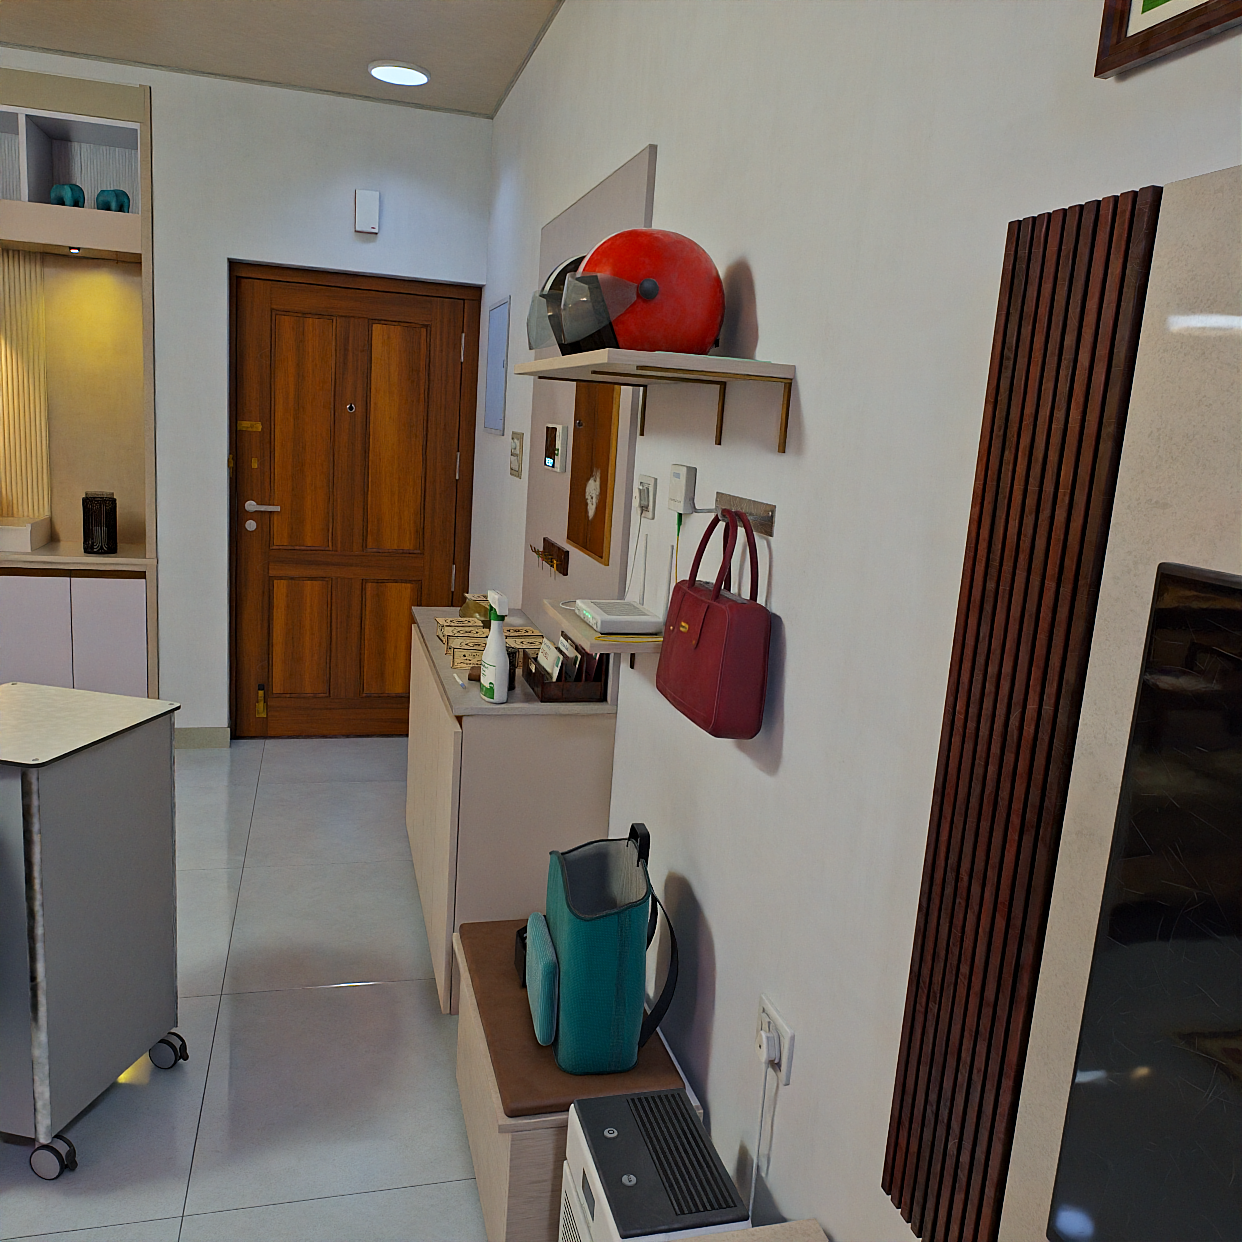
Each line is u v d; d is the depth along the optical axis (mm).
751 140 1741
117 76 4093
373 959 3014
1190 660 727
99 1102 2334
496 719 2396
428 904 2856
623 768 2414
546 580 3180
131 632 4496
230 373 4522
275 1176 2150
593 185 2773
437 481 4867
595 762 2483
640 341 1700
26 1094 2067
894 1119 1211
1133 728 777
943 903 1123
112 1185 2095
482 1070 2053
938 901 1133
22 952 2009
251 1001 2763
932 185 1218
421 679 3156
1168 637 746
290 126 4289
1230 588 696
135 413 4715
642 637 1993
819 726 1471
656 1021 1871
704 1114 1880
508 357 4016
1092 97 965
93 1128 2251
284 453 4674
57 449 4661
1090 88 967
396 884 3494
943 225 1195
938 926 1138
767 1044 1558
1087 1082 817
